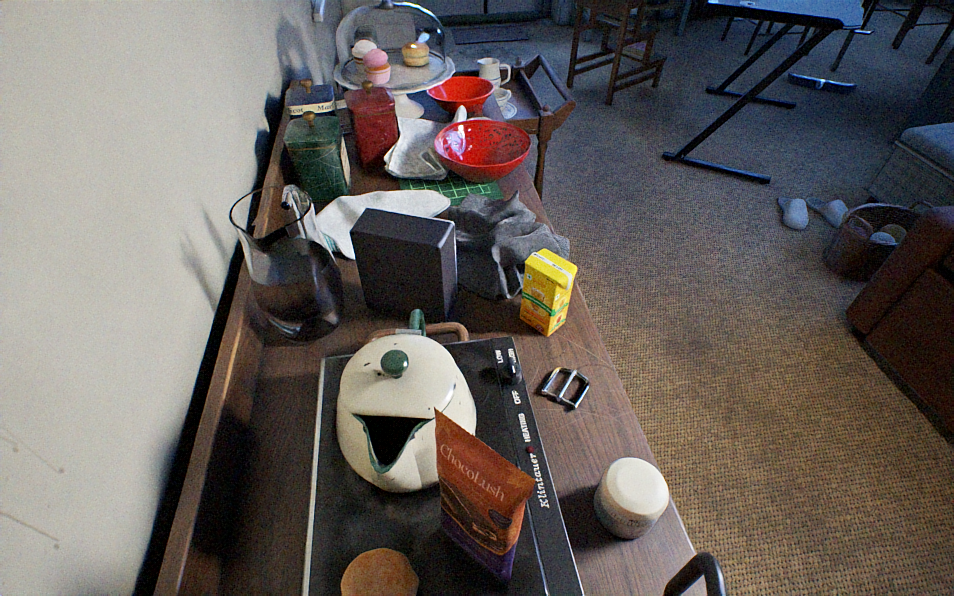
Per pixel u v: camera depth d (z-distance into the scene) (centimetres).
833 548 130.4
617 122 303.8
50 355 34.1
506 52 391.5
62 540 33.3
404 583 38.2
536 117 145.6
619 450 55.0
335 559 43.2
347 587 37.9
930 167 200.5
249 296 62.9
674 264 210.6
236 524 50.0
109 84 44.8
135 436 42.7
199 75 65.5
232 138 75.3
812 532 133.3
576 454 54.8
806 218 224.2
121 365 41.8
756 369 171.4
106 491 38.2
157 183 51.3
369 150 95.6
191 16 65.0
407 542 44.1
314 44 164.6
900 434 153.2
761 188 250.2
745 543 131.6
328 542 44.2
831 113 307.5
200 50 66.8
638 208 239.8
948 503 138.1
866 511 136.9
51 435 33.4
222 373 54.0
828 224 228.4
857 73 350.6
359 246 62.3
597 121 305.2
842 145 279.3
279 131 93.9
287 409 59.5
